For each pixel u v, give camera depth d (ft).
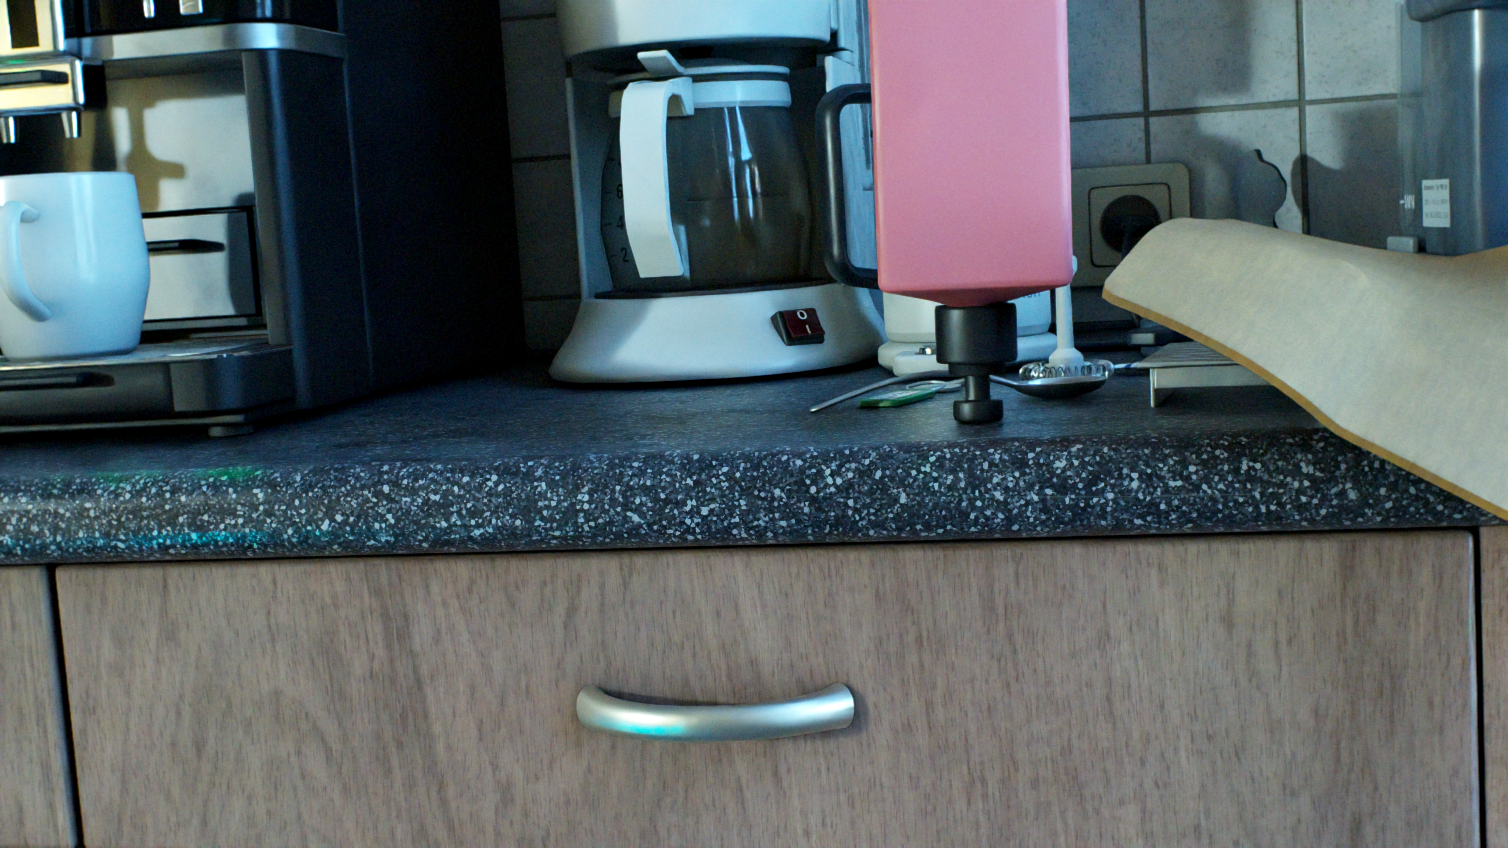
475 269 3.942
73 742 2.752
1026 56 2.382
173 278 3.461
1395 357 2.209
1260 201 3.687
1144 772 2.398
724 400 3.090
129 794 2.711
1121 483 2.297
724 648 2.495
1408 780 2.330
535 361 4.317
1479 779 2.363
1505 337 2.310
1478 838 2.326
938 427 2.519
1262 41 4.046
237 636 2.643
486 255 4.011
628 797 2.550
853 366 3.603
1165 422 2.413
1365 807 2.345
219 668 2.655
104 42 3.119
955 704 2.439
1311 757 2.352
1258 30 4.045
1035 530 2.338
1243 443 2.272
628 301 3.503
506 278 4.129
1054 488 2.315
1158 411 2.539
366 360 3.382
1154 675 2.380
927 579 2.426
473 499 2.477
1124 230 3.988
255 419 3.003
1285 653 2.342
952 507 2.344
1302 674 2.341
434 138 3.744
